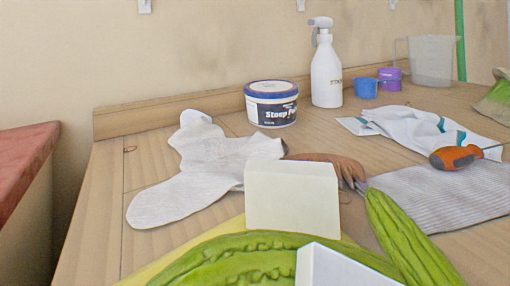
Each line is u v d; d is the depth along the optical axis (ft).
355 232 0.806
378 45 2.781
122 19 1.640
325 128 1.567
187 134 1.426
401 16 2.970
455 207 0.890
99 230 0.861
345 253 0.552
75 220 0.914
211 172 1.089
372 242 0.773
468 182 1.014
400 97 2.120
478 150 1.127
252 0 2.072
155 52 1.731
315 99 1.980
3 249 0.936
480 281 0.678
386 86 2.334
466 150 1.108
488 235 0.807
